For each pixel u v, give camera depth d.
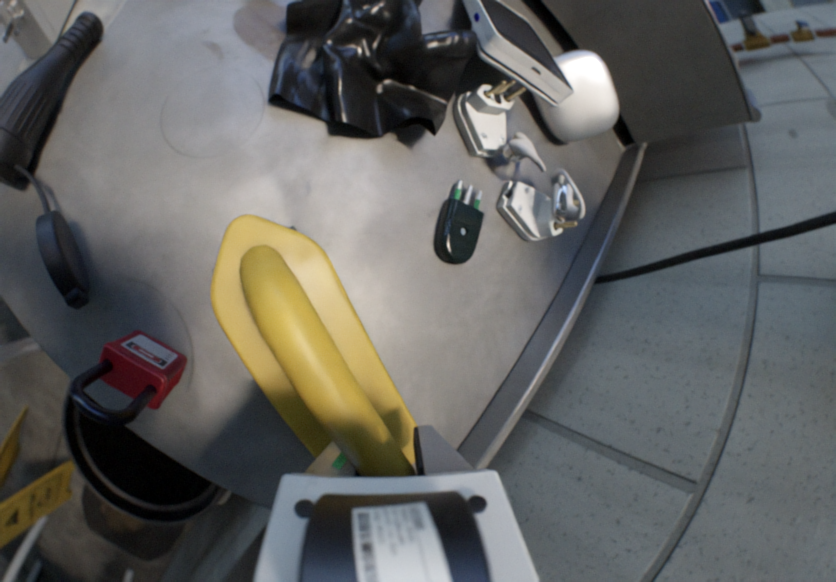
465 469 0.114
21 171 0.063
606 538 0.159
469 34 0.150
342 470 0.111
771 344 0.139
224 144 0.147
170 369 0.120
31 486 0.296
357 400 0.106
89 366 0.116
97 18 0.065
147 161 0.125
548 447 0.254
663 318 0.243
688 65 0.186
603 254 0.272
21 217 0.080
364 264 0.196
